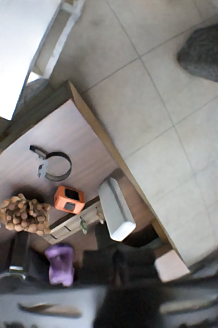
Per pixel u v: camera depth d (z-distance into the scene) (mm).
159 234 513
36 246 525
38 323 75
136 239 597
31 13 288
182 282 92
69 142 406
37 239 513
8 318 75
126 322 71
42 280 474
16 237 460
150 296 74
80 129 398
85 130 402
